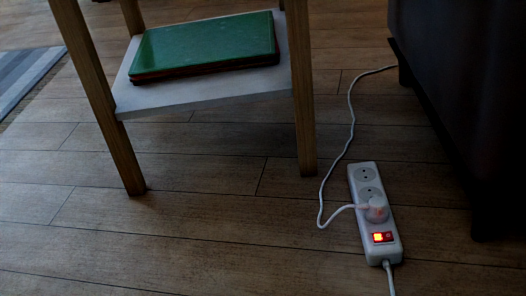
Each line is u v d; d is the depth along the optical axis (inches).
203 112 46.64
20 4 86.46
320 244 32.06
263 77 33.78
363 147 38.46
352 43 51.48
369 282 29.18
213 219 35.67
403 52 36.27
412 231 31.38
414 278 28.76
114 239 36.09
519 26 19.08
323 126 41.46
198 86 34.53
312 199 35.26
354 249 31.22
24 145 48.62
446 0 25.26
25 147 48.29
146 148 43.98
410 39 33.32
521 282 27.10
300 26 28.65
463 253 29.36
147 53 38.07
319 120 42.21
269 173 38.26
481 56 22.19
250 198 36.57
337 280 29.73
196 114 46.61
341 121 41.52
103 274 33.73
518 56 19.86
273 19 39.63
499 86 21.43
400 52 39.98
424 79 31.91
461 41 24.24
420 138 38.00
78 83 56.66
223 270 32.00
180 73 35.66
